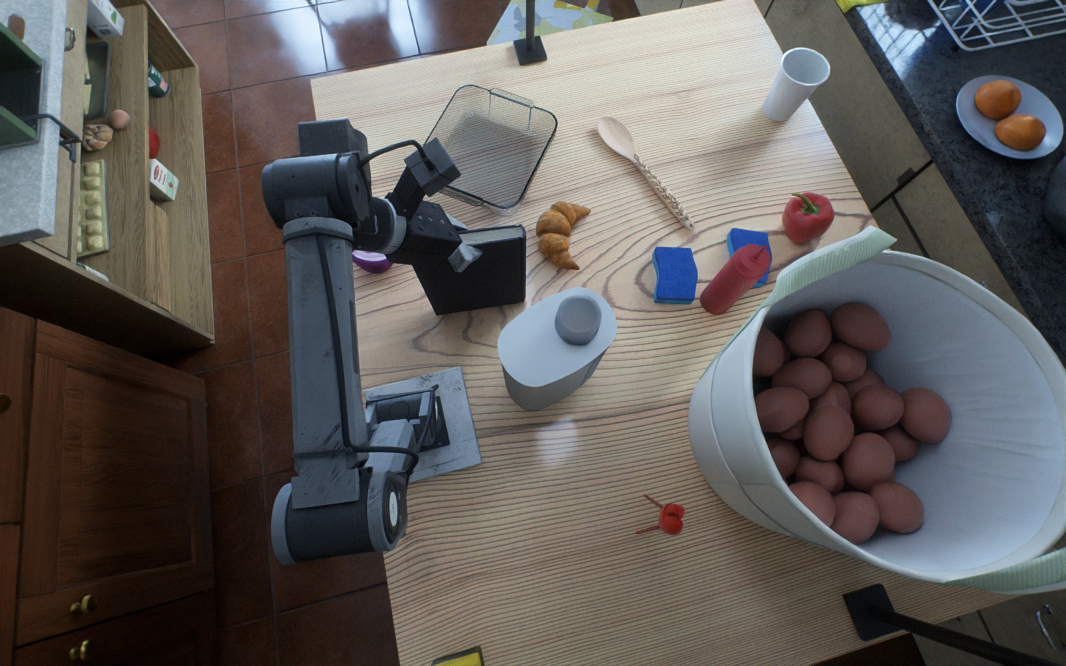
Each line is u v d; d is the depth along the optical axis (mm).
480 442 811
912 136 993
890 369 764
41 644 861
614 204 959
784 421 673
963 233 938
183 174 1774
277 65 2064
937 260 1003
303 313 406
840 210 960
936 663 1266
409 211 547
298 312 406
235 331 1690
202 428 1460
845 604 741
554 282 904
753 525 775
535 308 634
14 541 857
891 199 1075
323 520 379
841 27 1097
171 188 1724
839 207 962
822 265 527
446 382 831
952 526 605
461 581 745
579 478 795
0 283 1076
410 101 1032
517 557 756
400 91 1041
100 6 1554
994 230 848
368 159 453
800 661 717
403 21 2151
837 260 521
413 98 1035
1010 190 874
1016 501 564
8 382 914
